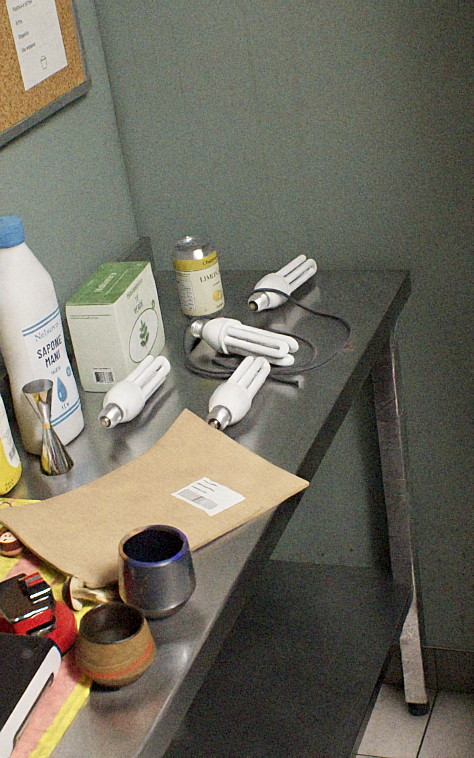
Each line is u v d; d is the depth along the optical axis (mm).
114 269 1729
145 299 1718
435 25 1753
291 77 1862
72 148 1858
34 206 1760
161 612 1195
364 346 1696
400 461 2021
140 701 1111
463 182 1849
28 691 1059
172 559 1176
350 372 1633
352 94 1842
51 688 1139
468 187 1850
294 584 2180
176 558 1178
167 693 1116
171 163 1997
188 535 1328
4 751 1026
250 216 1995
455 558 2174
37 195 1767
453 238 1896
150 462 1486
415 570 2125
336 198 1930
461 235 1890
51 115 1796
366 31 1790
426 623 2263
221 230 2024
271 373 1650
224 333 1706
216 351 1750
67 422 1555
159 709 1098
